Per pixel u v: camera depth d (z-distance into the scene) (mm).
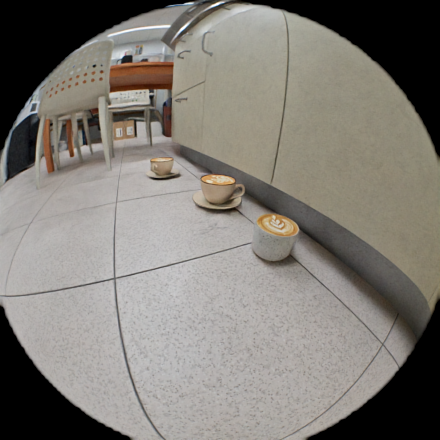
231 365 171
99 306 216
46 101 443
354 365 147
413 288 175
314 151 281
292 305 248
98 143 2450
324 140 255
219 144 584
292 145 322
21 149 1096
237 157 507
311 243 390
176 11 823
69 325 175
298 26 150
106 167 904
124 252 324
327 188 277
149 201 524
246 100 401
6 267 199
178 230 402
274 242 297
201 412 118
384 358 133
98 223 403
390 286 229
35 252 278
